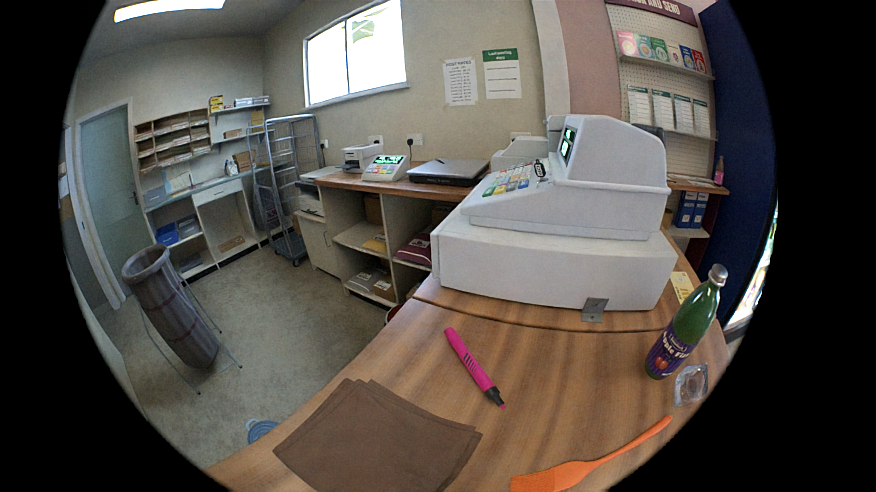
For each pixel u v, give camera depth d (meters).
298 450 0.091
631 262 0.212
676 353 0.072
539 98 1.108
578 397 0.134
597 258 0.241
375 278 1.545
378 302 1.445
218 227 2.095
